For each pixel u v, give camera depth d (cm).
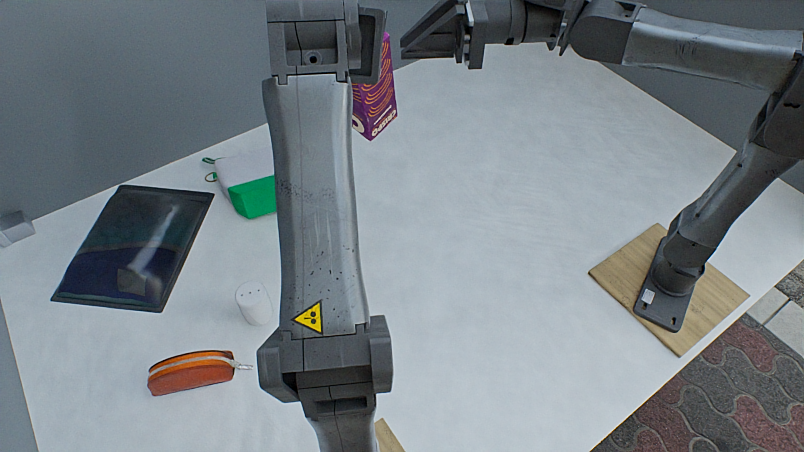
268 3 32.6
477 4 63.7
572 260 92.8
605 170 106.9
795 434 152.1
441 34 66.2
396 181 104.3
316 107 32.9
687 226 75.3
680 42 58.0
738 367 164.7
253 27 97.3
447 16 63.9
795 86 53.8
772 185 104.9
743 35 56.5
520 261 92.6
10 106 81.6
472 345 82.4
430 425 74.6
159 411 75.4
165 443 72.6
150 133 99.4
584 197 102.2
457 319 85.2
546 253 93.7
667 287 85.8
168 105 97.6
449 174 105.7
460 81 125.0
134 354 80.8
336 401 41.5
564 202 101.4
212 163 105.5
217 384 78.0
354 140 111.6
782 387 161.0
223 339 82.5
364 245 94.3
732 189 67.6
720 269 92.0
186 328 83.6
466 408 76.2
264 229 96.3
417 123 115.3
